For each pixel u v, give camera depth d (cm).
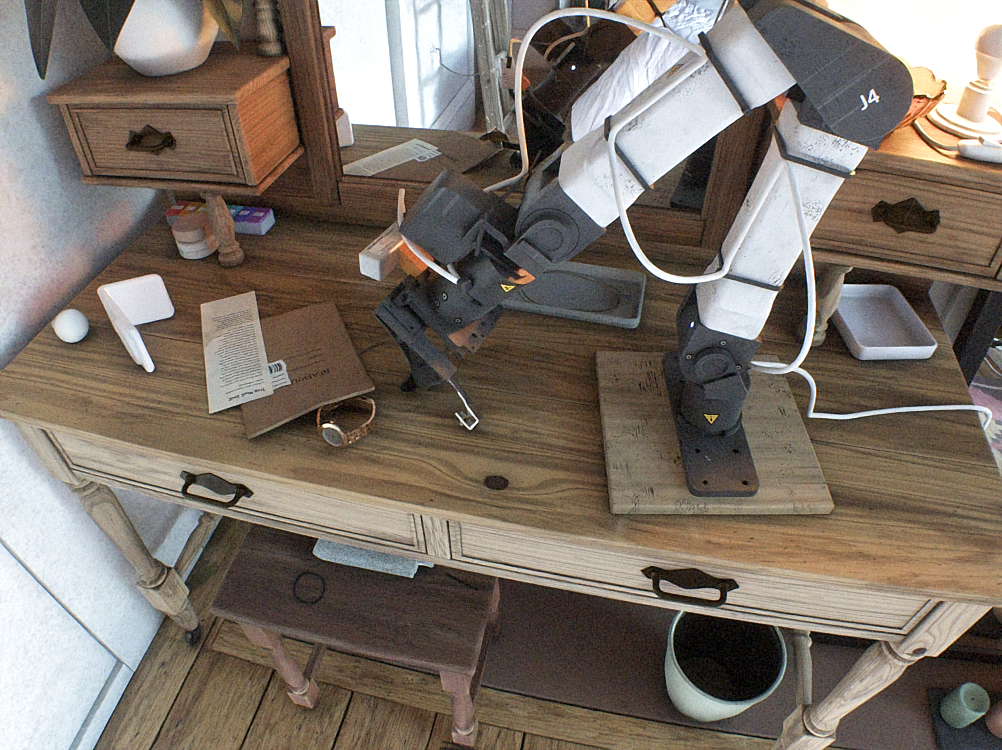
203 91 70.7
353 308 86.2
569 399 73.9
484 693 119.1
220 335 81.9
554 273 91.8
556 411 72.6
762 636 110.3
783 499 61.7
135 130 77.0
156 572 106.8
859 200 63.3
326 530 77.0
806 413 72.0
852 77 39.3
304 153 94.8
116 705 116.5
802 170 46.2
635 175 48.6
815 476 63.7
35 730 94.6
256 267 93.6
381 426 71.0
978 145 57.3
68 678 102.6
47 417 71.8
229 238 90.8
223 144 75.9
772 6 37.6
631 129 46.6
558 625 129.2
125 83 74.9
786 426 68.7
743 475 62.7
